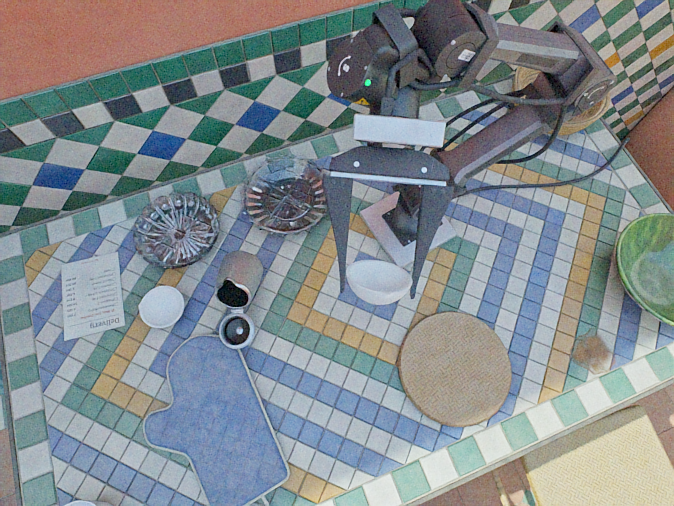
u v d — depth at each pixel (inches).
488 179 37.06
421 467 28.68
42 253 33.60
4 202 33.94
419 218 20.15
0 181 32.12
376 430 29.39
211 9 26.96
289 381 30.46
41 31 24.30
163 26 26.75
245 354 31.17
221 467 27.54
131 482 27.92
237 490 27.07
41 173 32.87
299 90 35.62
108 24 25.37
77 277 32.88
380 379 30.67
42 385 29.96
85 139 31.64
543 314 32.71
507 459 28.91
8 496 53.01
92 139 31.88
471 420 29.26
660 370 31.34
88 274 32.99
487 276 33.75
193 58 29.22
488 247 34.68
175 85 30.53
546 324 32.42
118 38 26.33
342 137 38.34
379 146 19.48
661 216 32.40
